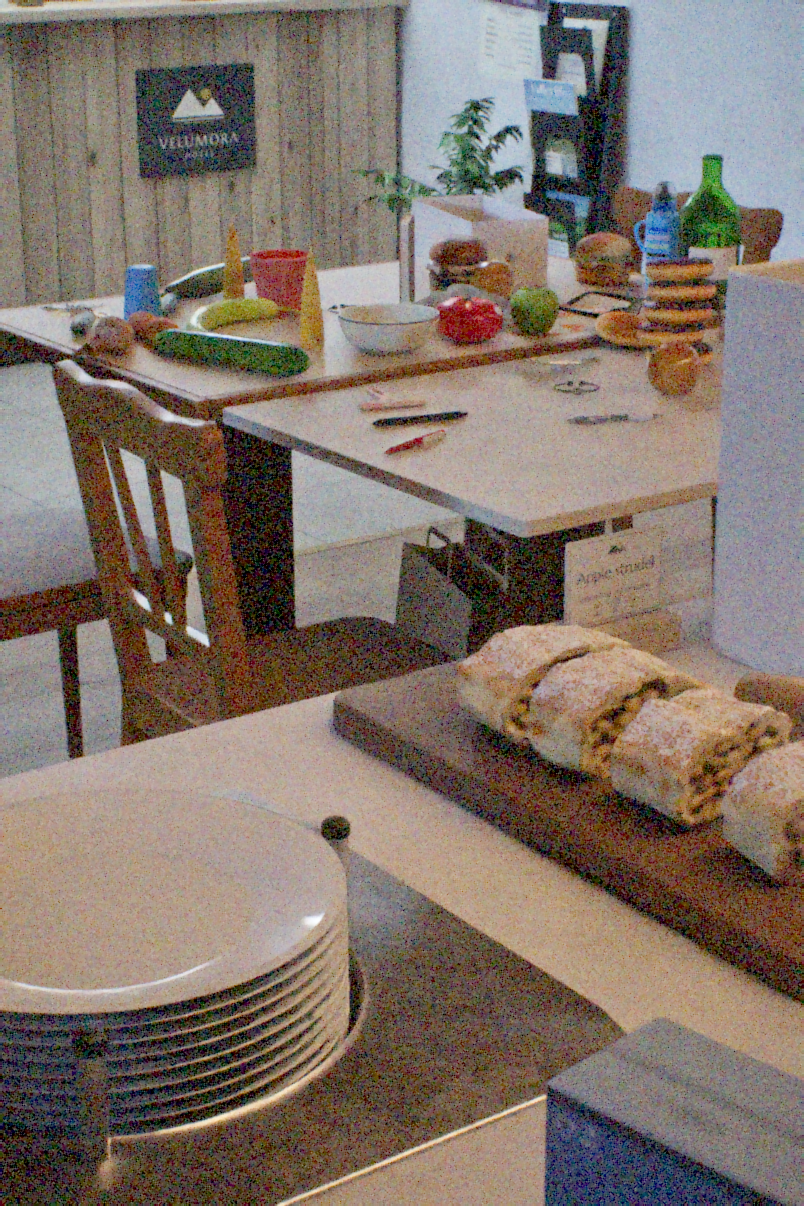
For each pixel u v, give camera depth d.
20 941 0.797
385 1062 0.783
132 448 2.510
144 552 2.636
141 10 6.566
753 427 1.144
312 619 4.395
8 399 6.282
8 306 6.629
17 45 6.413
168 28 6.692
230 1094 0.756
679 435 2.839
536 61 6.657
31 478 5.446
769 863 0.882
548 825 0.949
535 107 6.495
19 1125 0.751
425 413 2.963
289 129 7.053
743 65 5.930
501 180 6.658
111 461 2.605
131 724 2.820
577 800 0.970
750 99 5.865
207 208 6.951
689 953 0.868
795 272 1.170
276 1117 0.749
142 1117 0.742
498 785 0.986
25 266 6.626
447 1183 0.715
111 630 2.794
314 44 7.019
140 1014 0.736
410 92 7.245
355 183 7.261
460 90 7.014
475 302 3.327
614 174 6.466
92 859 0.864
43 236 6.633
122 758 1.064
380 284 3.844
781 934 0.845
